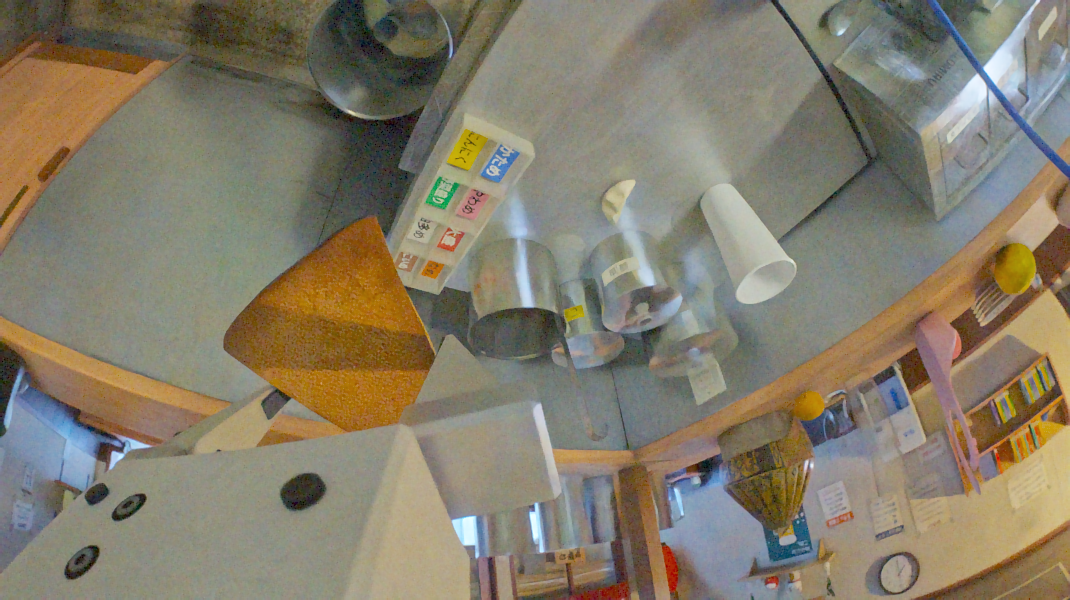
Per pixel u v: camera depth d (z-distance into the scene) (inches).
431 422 2.49
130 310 15.23
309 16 31.49
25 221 10.45
